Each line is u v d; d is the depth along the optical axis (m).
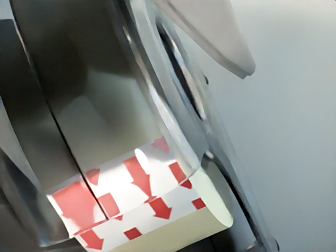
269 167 0.152
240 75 0.106
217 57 0.094
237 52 0.097
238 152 0.155
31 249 0.097
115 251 0.106
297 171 0.150
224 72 0.162
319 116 0.152
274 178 0.151
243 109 0.158
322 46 0.158
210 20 0.083
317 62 0.157
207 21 0.083
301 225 0.146
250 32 0.164
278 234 0.147
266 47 0.161
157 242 0.108
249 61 0.103
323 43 0.158
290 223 0.147
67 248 0.105
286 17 0.162
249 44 0.163
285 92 0.156
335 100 0.153
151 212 0.102
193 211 0.104
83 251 0.110
